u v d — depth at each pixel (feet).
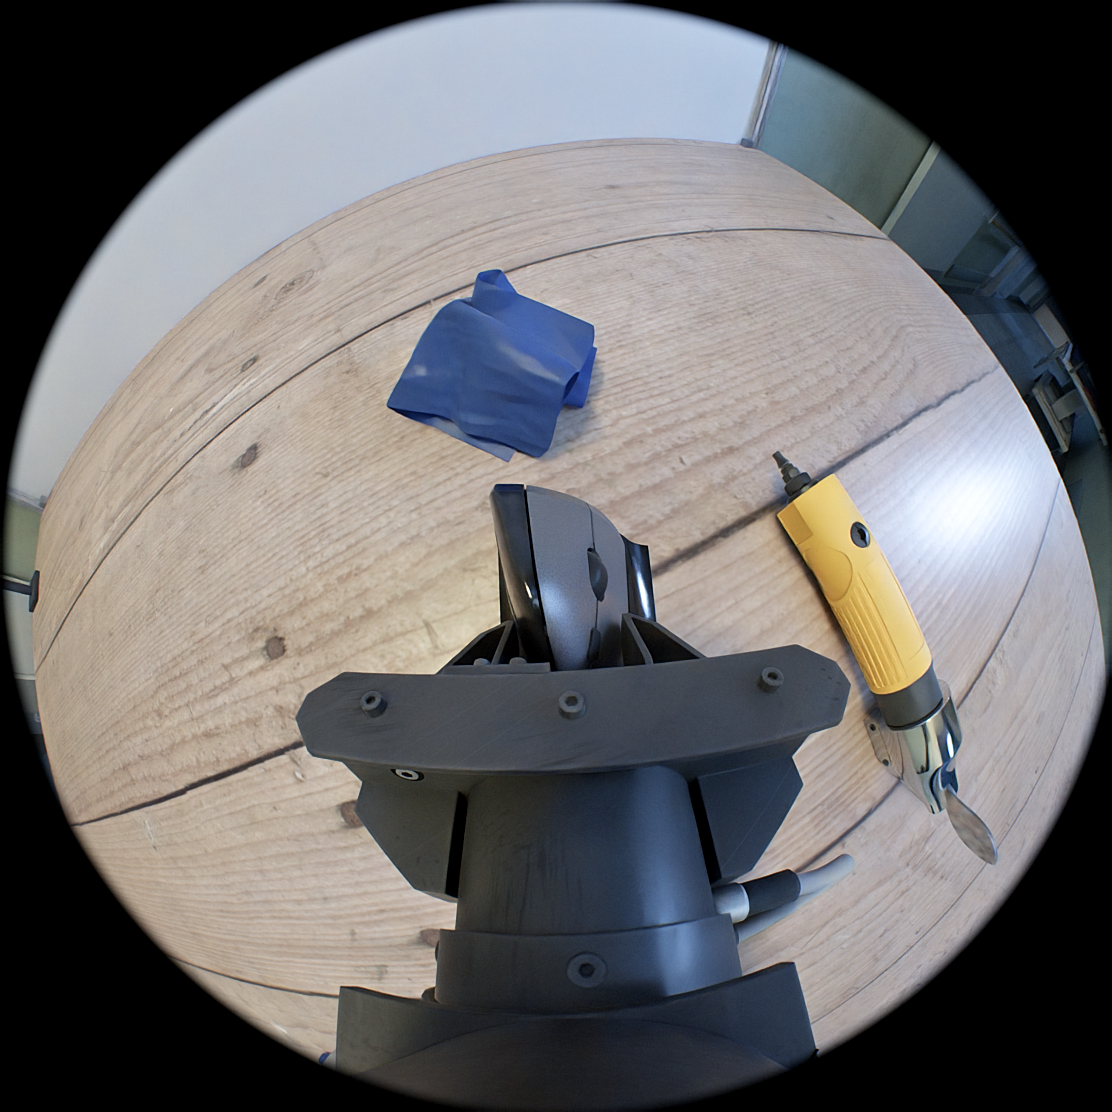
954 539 0.595
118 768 0.478
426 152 0.924
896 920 0.372
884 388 0.693
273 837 0.482
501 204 0.892
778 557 0.597
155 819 0.453
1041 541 0.582
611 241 0.813
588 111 0.928
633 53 0.591
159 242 0.523
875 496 0.622
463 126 0.858
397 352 0.723
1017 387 4.081
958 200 1.590
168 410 0.757
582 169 0.974
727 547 0.603
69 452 0.793
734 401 0.672
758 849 0.186
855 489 0.626
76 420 0.734
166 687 0.550
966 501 0.618
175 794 0.483
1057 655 0.484
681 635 0.572
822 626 0.566
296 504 0.642
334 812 0.505
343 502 0.639
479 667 0.243
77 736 0.480
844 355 0.715
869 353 0.723
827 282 0.797
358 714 0.194
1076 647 0.472
